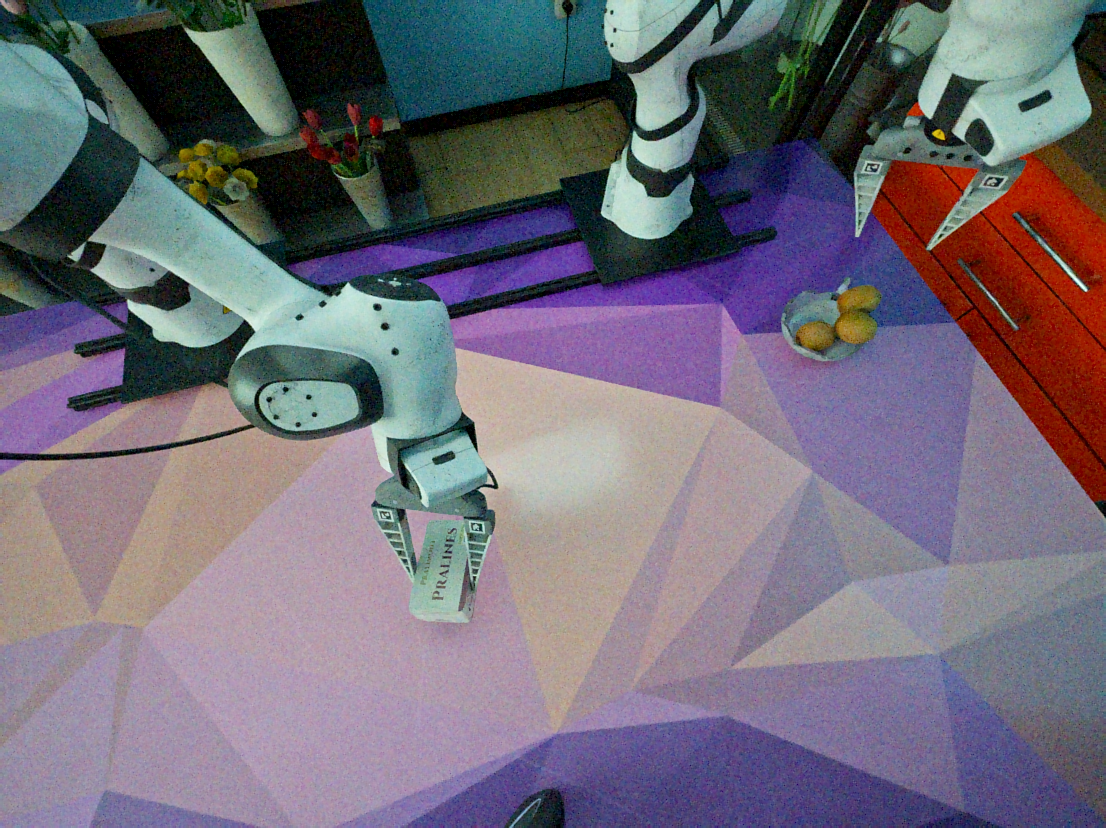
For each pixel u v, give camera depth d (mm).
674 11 526
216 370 754
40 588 648
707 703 591
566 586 647
